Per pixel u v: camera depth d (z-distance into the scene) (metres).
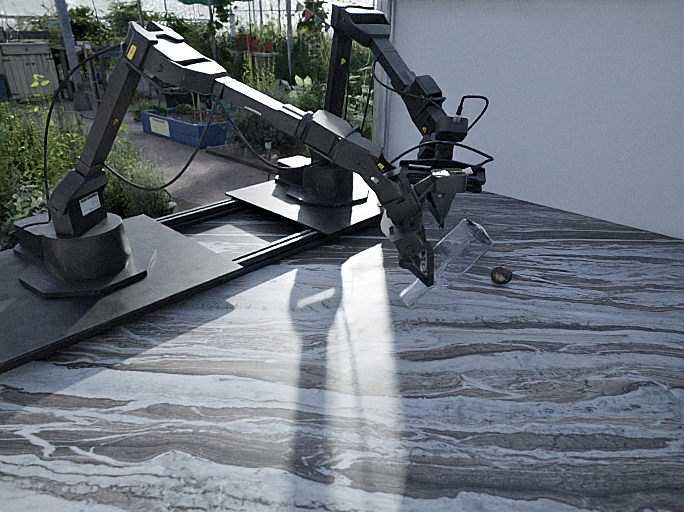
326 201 1.178
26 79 7.501
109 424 0.580
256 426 0.580
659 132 1.076
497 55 1.269
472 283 0.908
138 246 0.930
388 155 1.618
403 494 0.499
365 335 0.752
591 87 1.141
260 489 0.502
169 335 0.745
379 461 0.536
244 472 0.520
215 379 0.655
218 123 5.138
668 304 0.848
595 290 0.890
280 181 1.333
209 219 1.175
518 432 0.577
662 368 0.688
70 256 0.789
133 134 5.705
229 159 4.691
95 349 0.711
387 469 0.526
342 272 0.941
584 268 0.970
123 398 0.620
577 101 1.171
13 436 0.561
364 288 0.886
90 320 0.715
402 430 0.577
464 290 0.884
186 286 0.810
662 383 0.659
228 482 0.509
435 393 0.636
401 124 1.544
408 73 0.945
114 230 0.823
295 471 0.522
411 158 1.558
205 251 0.934
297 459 0.537
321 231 1.037
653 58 1.043
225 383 0.648
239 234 1.103
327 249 1.036
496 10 1.236
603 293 0.880
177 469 0.523
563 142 1.222
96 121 0.725
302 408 0.608
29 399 0.616
